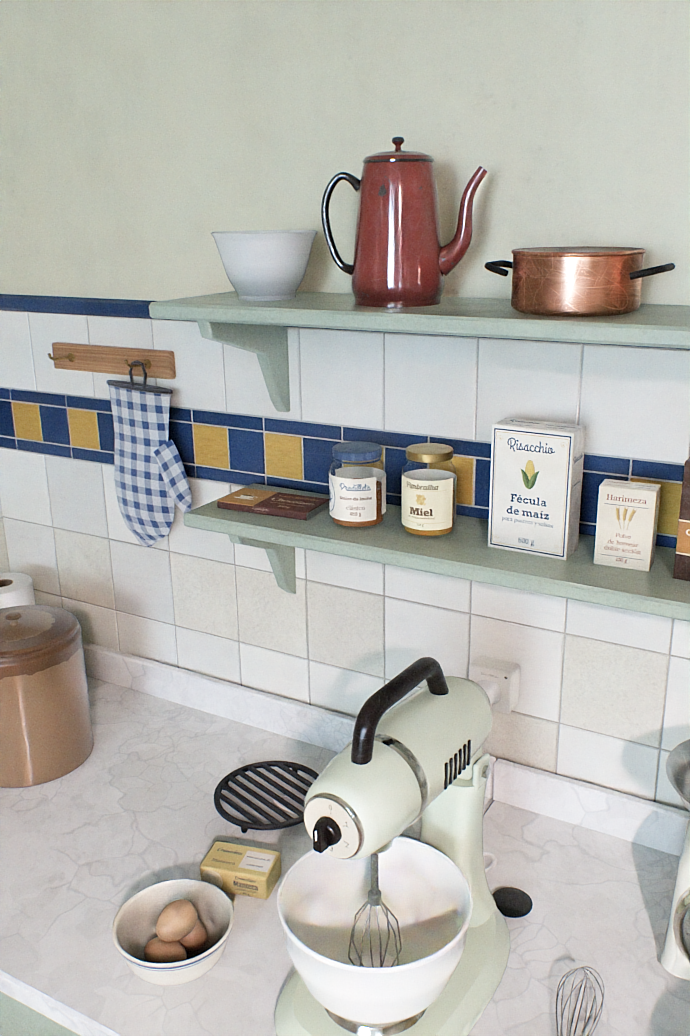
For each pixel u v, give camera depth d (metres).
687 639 1.300
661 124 1.144
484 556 1.250
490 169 1.262
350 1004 0.982
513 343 1.306
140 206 1.570
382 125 1.320
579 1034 1.080
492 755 1.515
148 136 1.523
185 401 1.629
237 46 1.398
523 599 1.409
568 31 1.167
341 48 1.319
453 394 1.373
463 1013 1.071
